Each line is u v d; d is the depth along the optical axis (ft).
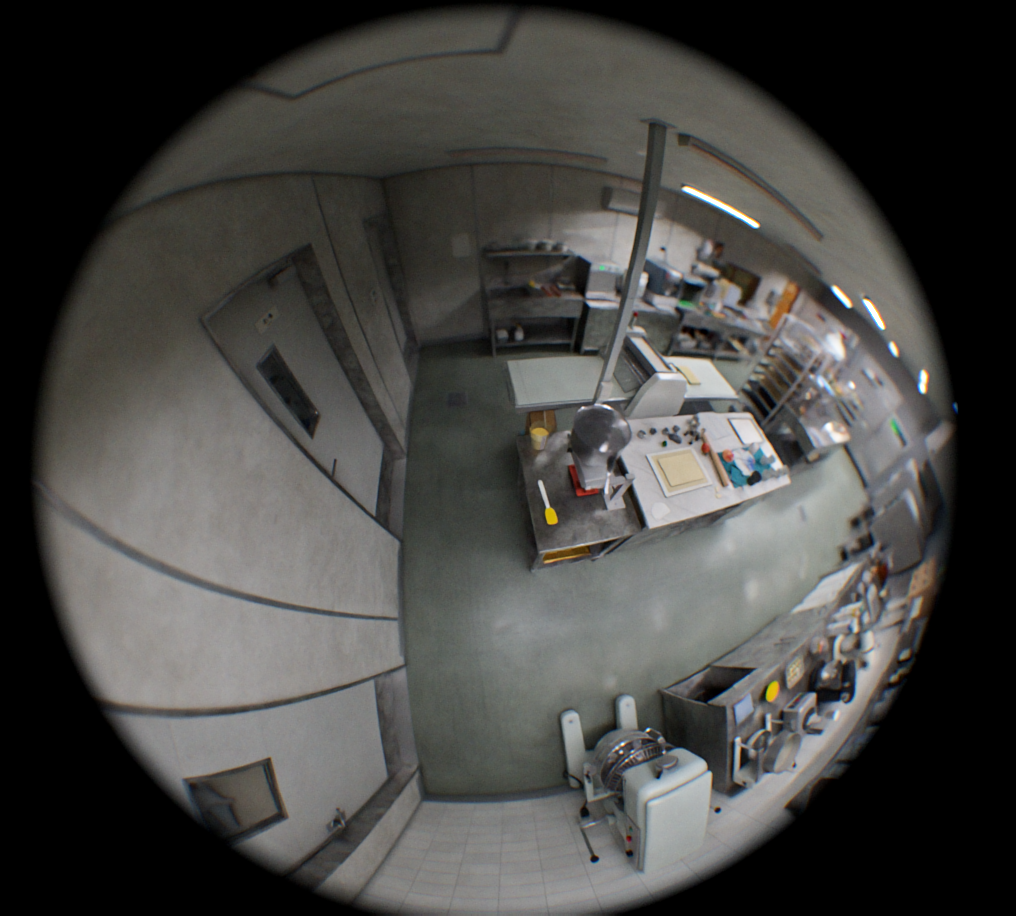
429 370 11.009
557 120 1.502
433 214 6.973
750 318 10.020
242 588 1.712
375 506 6.431
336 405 4.915
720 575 5.694
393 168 4.118
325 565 3.327
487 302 9.385
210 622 1.179
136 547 0.652
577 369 6.176
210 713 0.659
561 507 4.513
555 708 4.444
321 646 2.651
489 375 10.572
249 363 2.420
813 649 1.881
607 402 5.623
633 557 6.356
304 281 3.338
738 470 4.475
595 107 0.929
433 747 3.910
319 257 3.217
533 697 4.647
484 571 6.437
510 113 1.371
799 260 5.203
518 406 5.531
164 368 0.963
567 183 6.123
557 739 3.964
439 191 6.202
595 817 1.765
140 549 0.687
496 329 11.521
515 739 4.043
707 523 6.072
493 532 7.004
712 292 9.064
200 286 1.123
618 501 4.464
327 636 2.861
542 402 5.556
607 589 5.969
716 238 6.974
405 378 9.165
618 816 1.384
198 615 1.078
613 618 5.547
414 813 2.215
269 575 2.160
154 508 0.897
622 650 5.069
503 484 7.791
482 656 5.271
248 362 2.398
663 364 5.276
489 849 1.242
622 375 6.046
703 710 2.545
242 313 2.118
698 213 6.155
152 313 0.673
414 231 7.435
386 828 1.351
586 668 4.935
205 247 0.972
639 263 2.621
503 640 5.472
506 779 3.375
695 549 6.246
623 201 6.116
